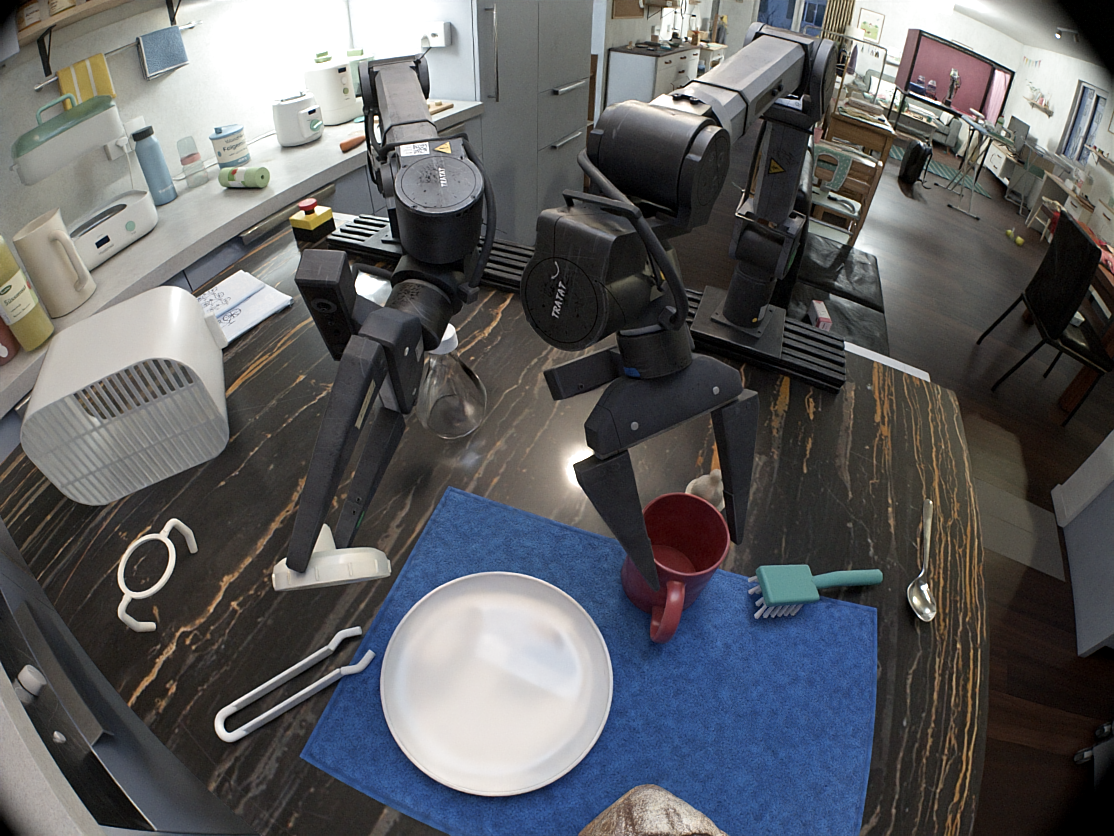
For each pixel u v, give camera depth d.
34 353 0.629
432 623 0.431
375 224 0.943
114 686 0.363
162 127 1.098
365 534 0.507
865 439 0.603
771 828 0.308
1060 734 0.852
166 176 1.007
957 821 0.277
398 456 0.579
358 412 0.262
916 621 0.427
